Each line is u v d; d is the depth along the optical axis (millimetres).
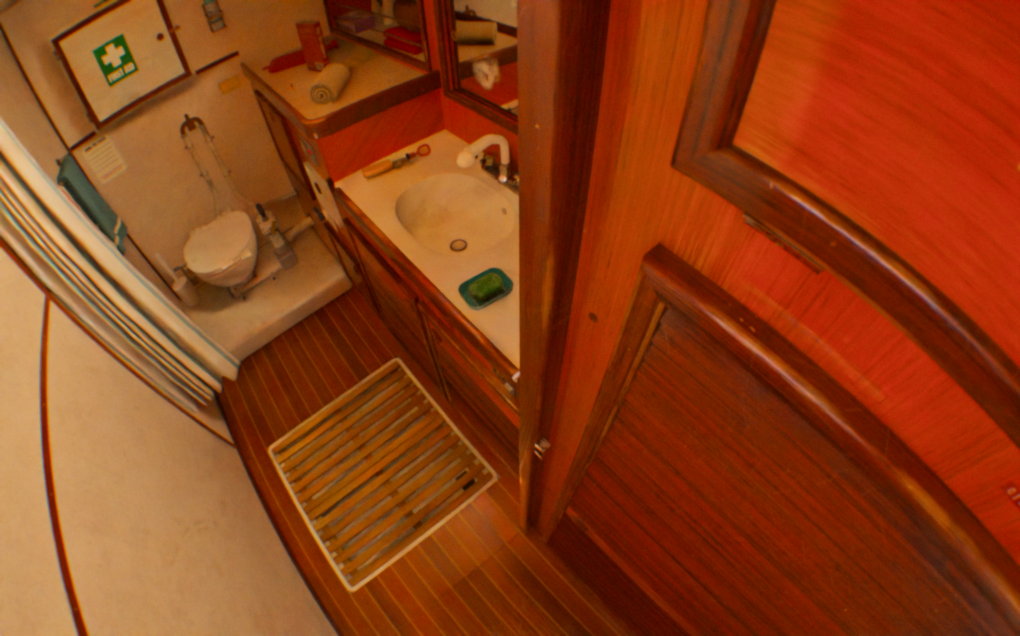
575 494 642
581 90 196
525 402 506
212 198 1740
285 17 1450
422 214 1273
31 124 806
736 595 379
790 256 173
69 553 391
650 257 231
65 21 804
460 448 1587
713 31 125
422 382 1753
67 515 438
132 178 1383
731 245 198
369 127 1175
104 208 1124
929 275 111
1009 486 108
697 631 570
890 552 176
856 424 167
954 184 89
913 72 83
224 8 1244
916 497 144
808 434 201
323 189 1281
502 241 1045
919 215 105
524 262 314
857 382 172
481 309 912
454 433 1653
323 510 1431
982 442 118
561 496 692
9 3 541
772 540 279
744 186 154
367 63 1365
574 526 790
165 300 1050
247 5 1302
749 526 292
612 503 529
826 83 110
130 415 853
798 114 125
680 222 218
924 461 151
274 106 1337
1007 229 78
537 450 616
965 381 106
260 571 1004
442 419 1658
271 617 865
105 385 800
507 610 1237
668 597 589
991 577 109
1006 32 51
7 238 548
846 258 133
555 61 179
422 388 1738
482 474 1541
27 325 560
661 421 323
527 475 751
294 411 1668
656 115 190
